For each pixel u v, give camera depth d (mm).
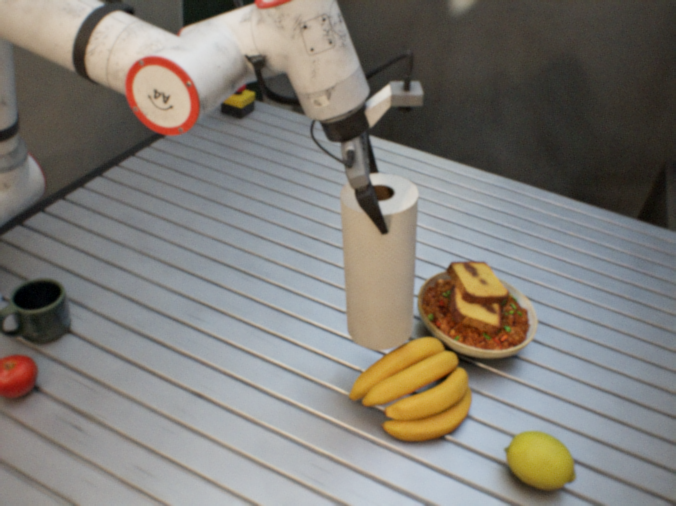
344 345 1019
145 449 835
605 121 2796
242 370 952
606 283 1237
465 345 969
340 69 643
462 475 845
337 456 848
